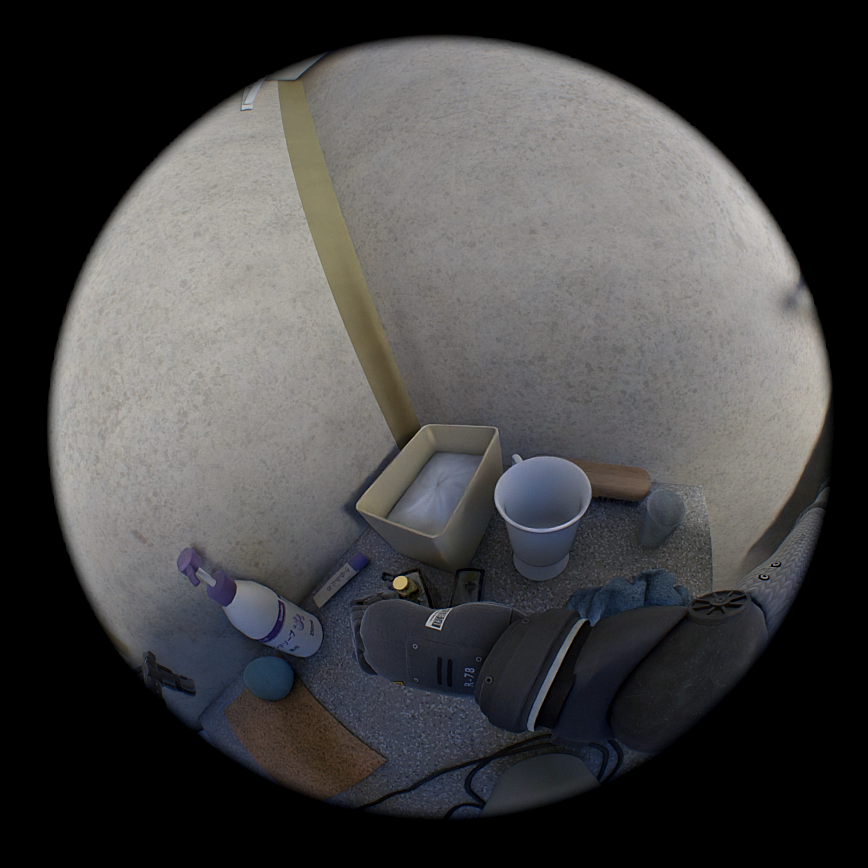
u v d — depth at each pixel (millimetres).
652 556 179
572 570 215
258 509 227
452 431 351
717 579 235
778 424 83
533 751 53
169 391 134
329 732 84
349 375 331
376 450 384
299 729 76
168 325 119
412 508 288
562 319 232
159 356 117
